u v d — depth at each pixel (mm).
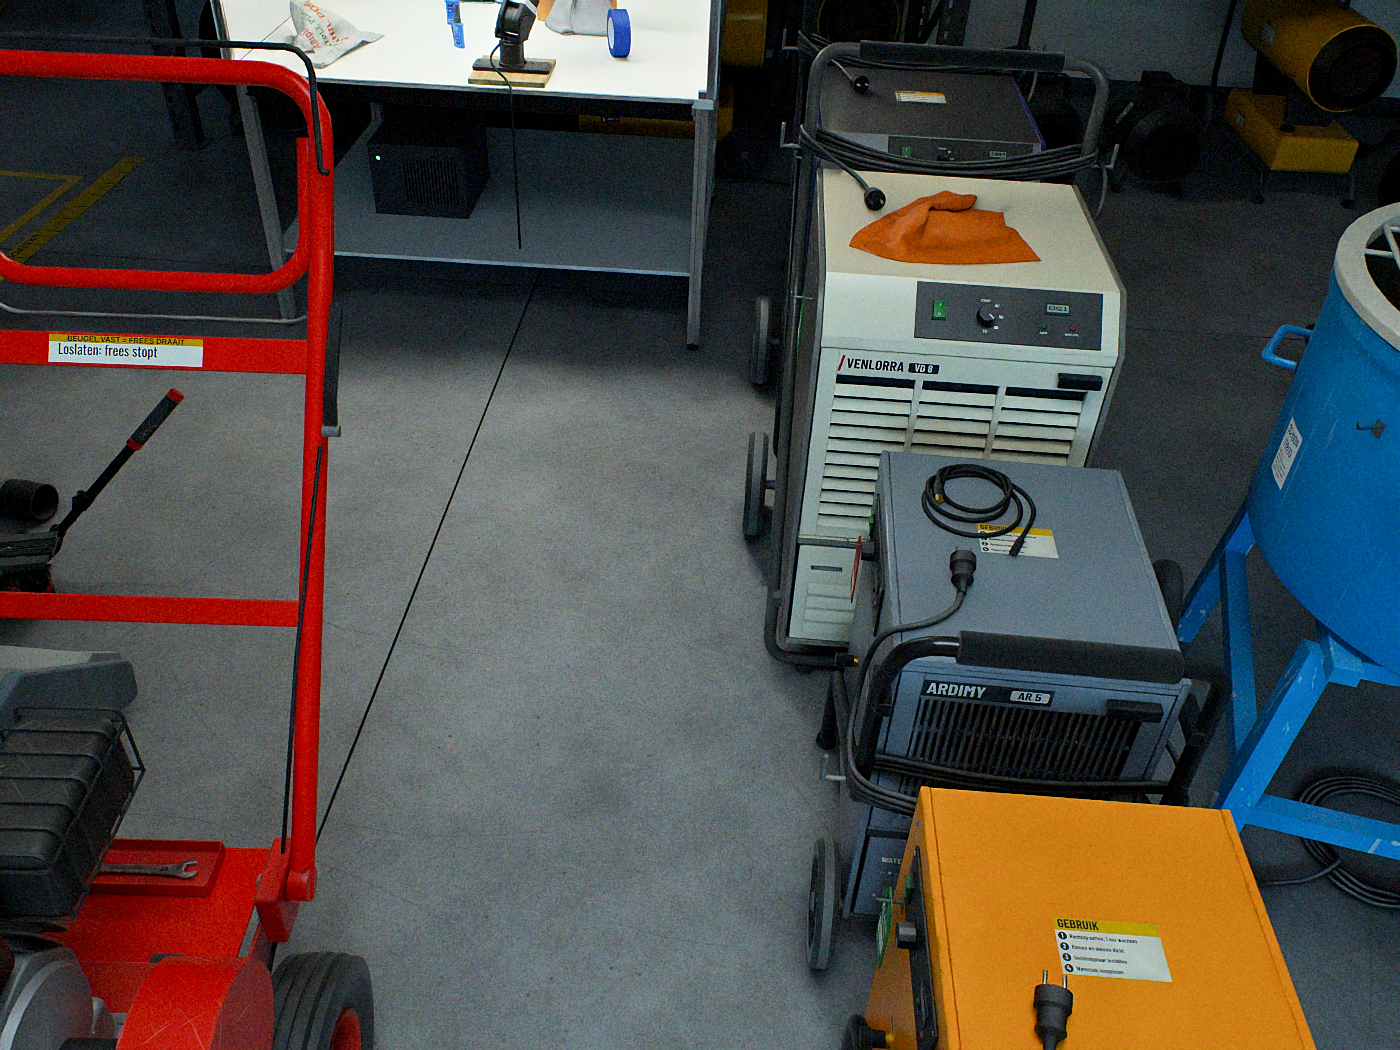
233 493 2795
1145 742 1561
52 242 3789
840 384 1963
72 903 1190
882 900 1425
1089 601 1606
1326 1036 1829
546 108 2955
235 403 3098
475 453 2964
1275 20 4458
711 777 2181
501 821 2084
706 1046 1776
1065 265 1962
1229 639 1983
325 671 2353
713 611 2538
